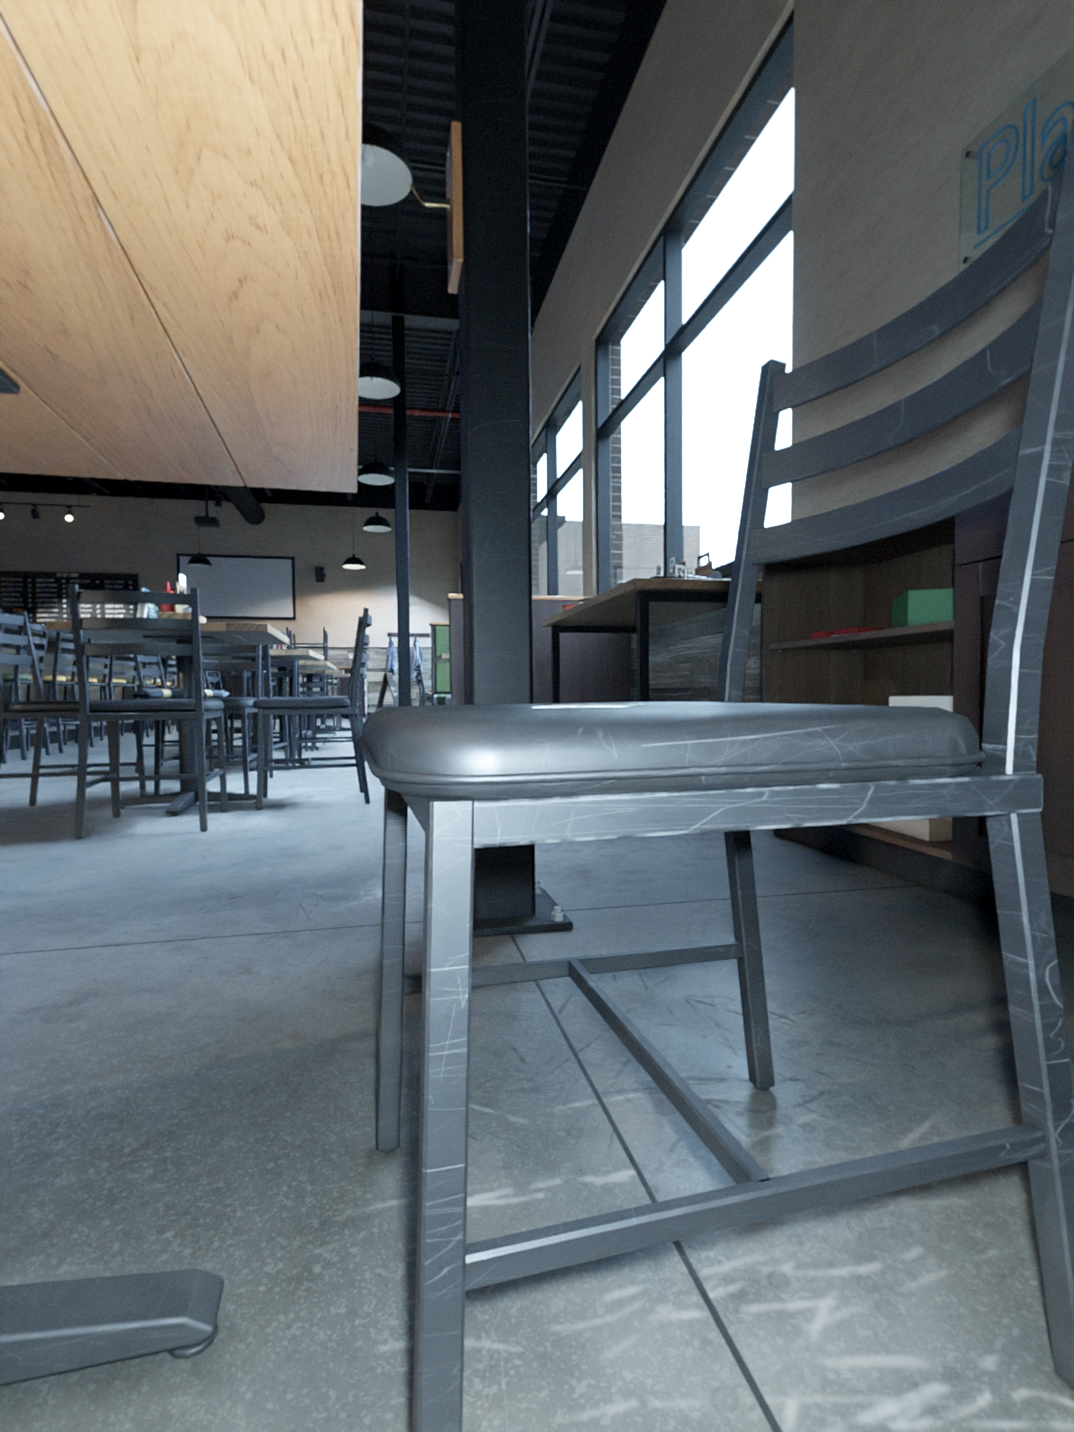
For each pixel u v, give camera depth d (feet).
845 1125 2.585
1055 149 5.760
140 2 0.901
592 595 18.715
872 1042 3.186
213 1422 1.565
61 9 0.910
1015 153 6.111
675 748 1.277
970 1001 3.597
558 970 2.576
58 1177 2.359
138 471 2.741
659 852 6.961
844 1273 1.937
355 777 13.540
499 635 4.758
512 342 4.715
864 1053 3.091
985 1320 1.795
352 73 1.001
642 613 9.178
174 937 4.666
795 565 7.798
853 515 2.314
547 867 6.408
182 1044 3.235
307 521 48.407
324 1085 2.879
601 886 5.764
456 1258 1.213
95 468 2.703
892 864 6.022
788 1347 1.723
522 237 4.707
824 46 8.849
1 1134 2.596
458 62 4.752
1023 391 6.198
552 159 19.864
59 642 20.045
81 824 7.944
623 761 1.252
